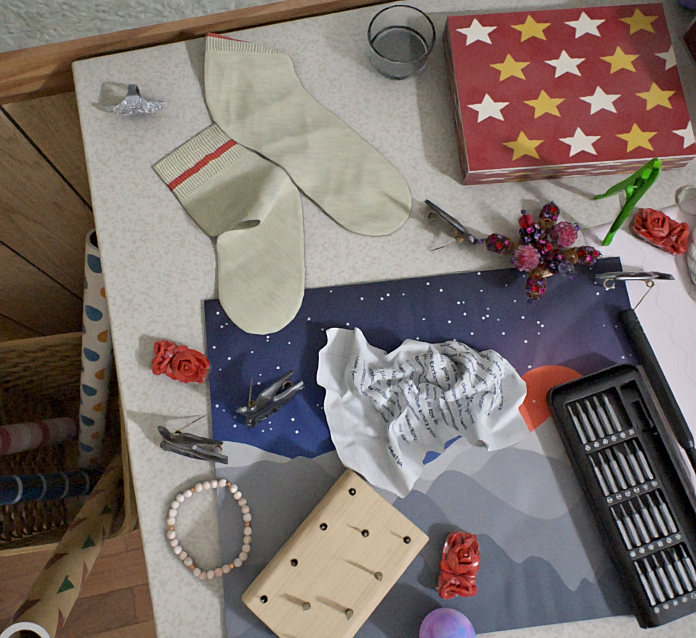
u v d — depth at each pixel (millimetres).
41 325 1191
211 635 420
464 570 417
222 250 481
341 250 485
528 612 423
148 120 509
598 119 488
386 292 475
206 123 509
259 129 506
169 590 426
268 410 440
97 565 1273
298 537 395
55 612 613
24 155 665
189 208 489
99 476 1131
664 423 457
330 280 480
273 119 508
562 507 440
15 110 595
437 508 438
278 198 491
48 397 1273
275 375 459
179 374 447
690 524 428
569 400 437
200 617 423
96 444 1080
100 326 824
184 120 510
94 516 811
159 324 470
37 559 1274
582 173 496
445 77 522
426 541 398
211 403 453
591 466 432
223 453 445
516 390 445
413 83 521
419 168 503
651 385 458
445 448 448
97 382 927
